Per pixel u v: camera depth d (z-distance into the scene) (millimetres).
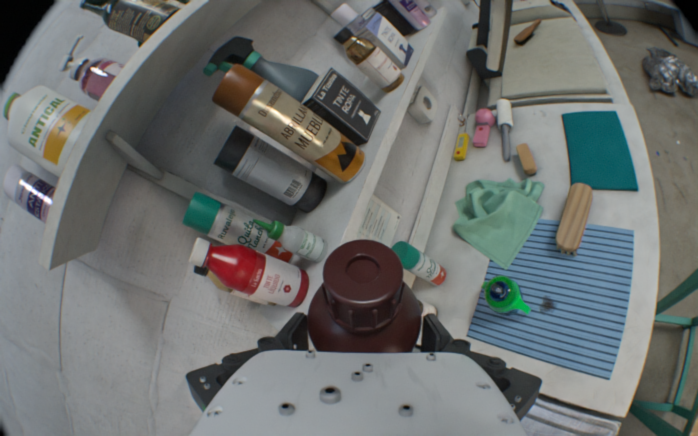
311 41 391
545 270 436
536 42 564
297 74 312
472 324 517
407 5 345
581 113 422
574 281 382
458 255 605
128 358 266
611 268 326
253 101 222
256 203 397
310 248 299
